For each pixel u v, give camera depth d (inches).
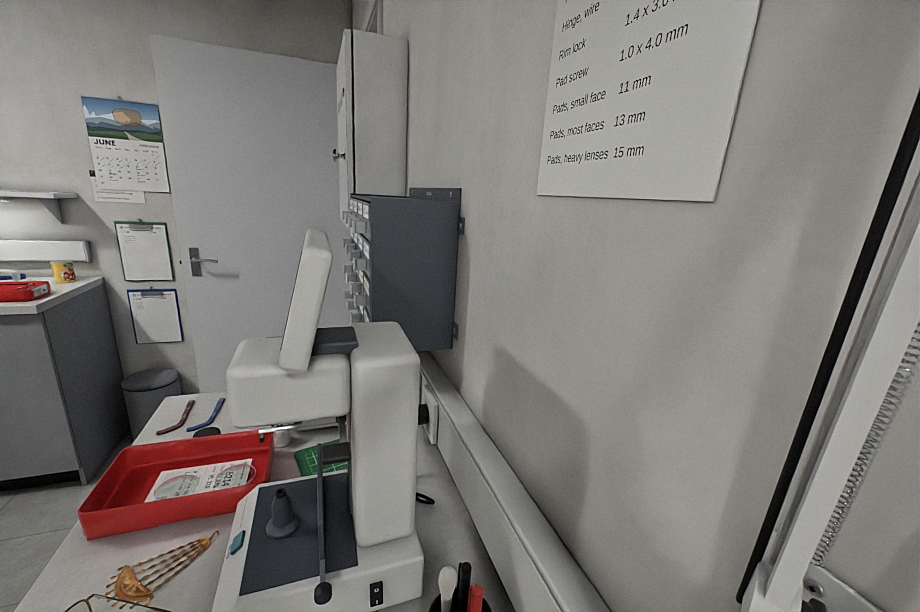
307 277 14.37
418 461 31.37
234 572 18.67
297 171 82.78
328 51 84.02
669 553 11.09
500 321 20.88
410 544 20.37
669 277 10.71
